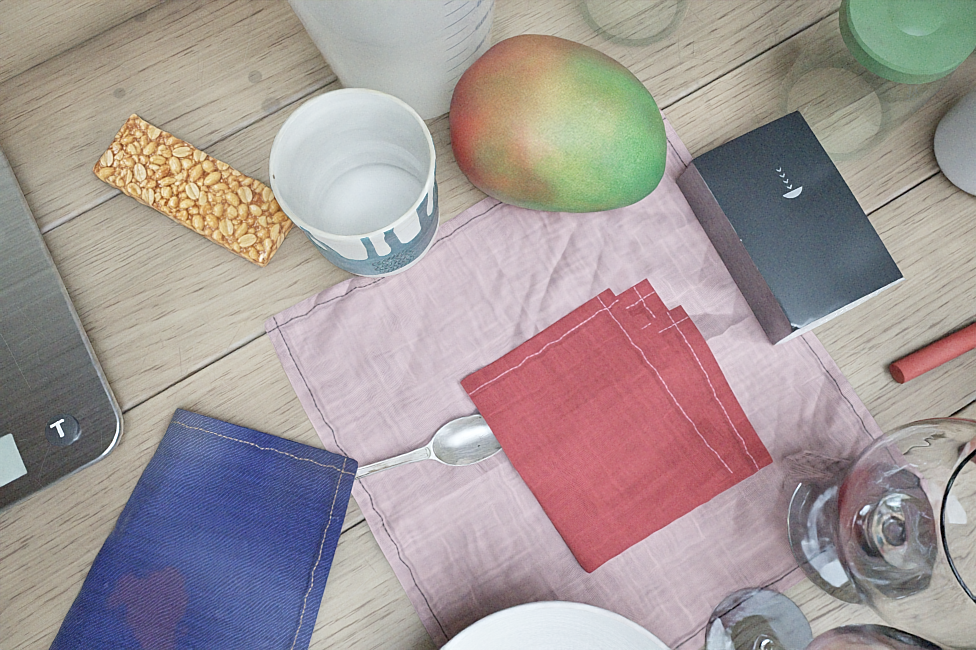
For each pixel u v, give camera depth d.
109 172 0.485
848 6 0.415
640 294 0.481
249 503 0.448
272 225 0.477
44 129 0.507
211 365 0.473
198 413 0.466
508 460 0.456
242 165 0.502
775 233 0.453
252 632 0.436
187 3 0.528
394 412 0.465
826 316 0.454
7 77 0.511
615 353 0.467
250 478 0.450
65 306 0.462
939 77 0.415
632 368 0.463
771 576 0.446
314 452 0.453
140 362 0.473
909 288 0.485
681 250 0.489
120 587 0.438
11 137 0.505
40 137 0.506
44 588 0.444
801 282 0.446
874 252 0.453
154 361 0.473
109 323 0.478
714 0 0.530
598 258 0.487
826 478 0.449
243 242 0.475
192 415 0.449
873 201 0.498
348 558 0.448
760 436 0.462
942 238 0.493
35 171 0.500
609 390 0.460
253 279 0.485
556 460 0.451
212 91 0.513
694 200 0.485
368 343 0.474
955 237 0.493
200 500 0.442
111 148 0.489
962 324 0.480
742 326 0.477
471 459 0.454
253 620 0.437
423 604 0.442
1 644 0.437
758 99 0.514
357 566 0.447
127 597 0.438
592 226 0.488
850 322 0.480
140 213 0.494
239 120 0.509
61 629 0.430
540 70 0.422
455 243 0.490
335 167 0.457
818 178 0.462
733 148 0.467
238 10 0.527
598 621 0.398
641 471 0.454
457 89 0.443
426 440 0.461
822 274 0.448
